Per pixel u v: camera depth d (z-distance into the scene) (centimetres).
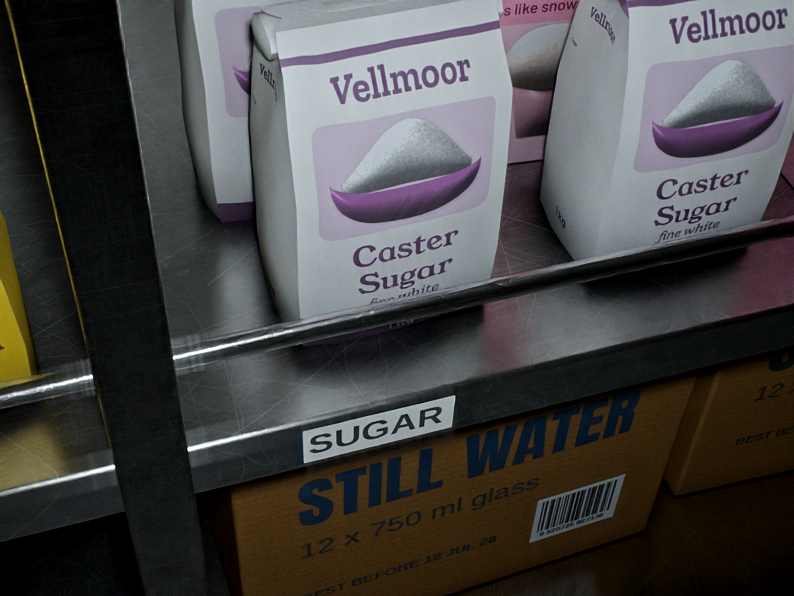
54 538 87.4
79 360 47.8
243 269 52.5
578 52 48.9
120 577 85.1
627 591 86.0
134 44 66.8
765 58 46.6
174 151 59.1
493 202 46.9
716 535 90.2
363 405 46.6
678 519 91.2
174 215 55.2
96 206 34.6
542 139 58.8
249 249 53.5
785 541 90.0
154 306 38.2
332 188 42.6
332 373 47.8
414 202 44.5
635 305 51.7
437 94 42.2
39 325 49.2
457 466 73.1
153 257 36.8
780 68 47.1
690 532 90.3
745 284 53.1
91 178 33.8
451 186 44.7
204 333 49.3
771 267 54.1
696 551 88.9
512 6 52.5
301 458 47.3
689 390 77.5
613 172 48.3
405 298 44.3
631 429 78.2
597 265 46.3
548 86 56.4
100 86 31.8
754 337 52.8
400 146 42.6
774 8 46.1
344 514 71.9
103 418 41.6
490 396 48.8
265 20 40.4
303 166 41.7
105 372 39.6
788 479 94.7
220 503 74.4
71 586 84.4
